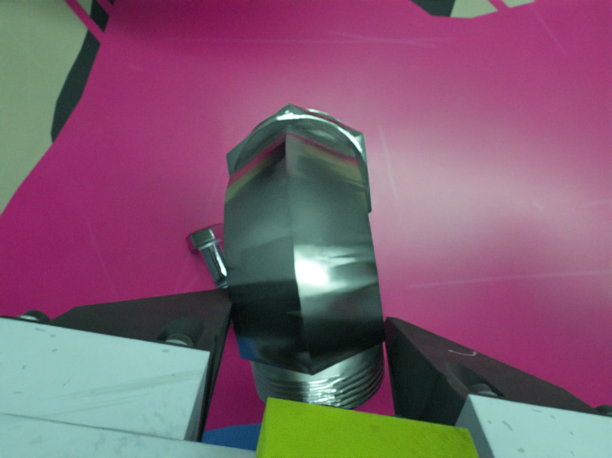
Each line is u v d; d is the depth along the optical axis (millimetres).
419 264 365
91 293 377
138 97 379
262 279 127
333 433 60
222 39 377
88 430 65
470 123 366
